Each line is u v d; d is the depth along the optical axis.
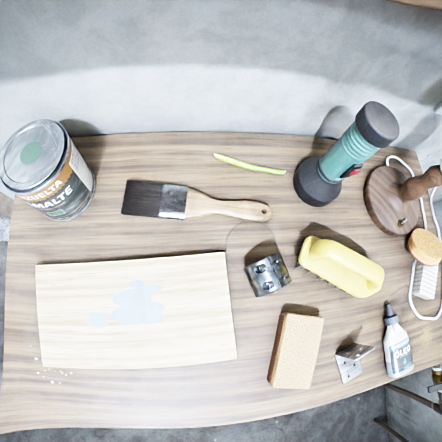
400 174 0.459
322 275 0.366
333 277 0.365
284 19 0.238
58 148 0.276
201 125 0.436
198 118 0.417
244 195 0.423
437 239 0.412
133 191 0.388
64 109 0.347
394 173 0.454
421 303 0.415
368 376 0.366
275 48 0.282
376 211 0.427
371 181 0.443
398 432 1.039
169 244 0.387
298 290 0.393
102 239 0.375
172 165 0.421
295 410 0.340
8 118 0.333
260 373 0.352
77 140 0.412
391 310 0.383
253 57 0.297
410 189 0.383
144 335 0.331
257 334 0.368
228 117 0.420
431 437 0.888
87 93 0.325
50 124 0.283
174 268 0.361
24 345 0.312
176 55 0.286
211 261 0.371
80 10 0.204
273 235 0.412
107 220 0.384
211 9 0.225
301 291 0.393
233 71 0.321
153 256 0.379
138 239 0.383
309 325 0.351
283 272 0.346
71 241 0.368
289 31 0.255
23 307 0.328
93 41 0.243
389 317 0.378
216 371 0.346
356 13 0.222
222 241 0.399
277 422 1.066
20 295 0.332
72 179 0.311
